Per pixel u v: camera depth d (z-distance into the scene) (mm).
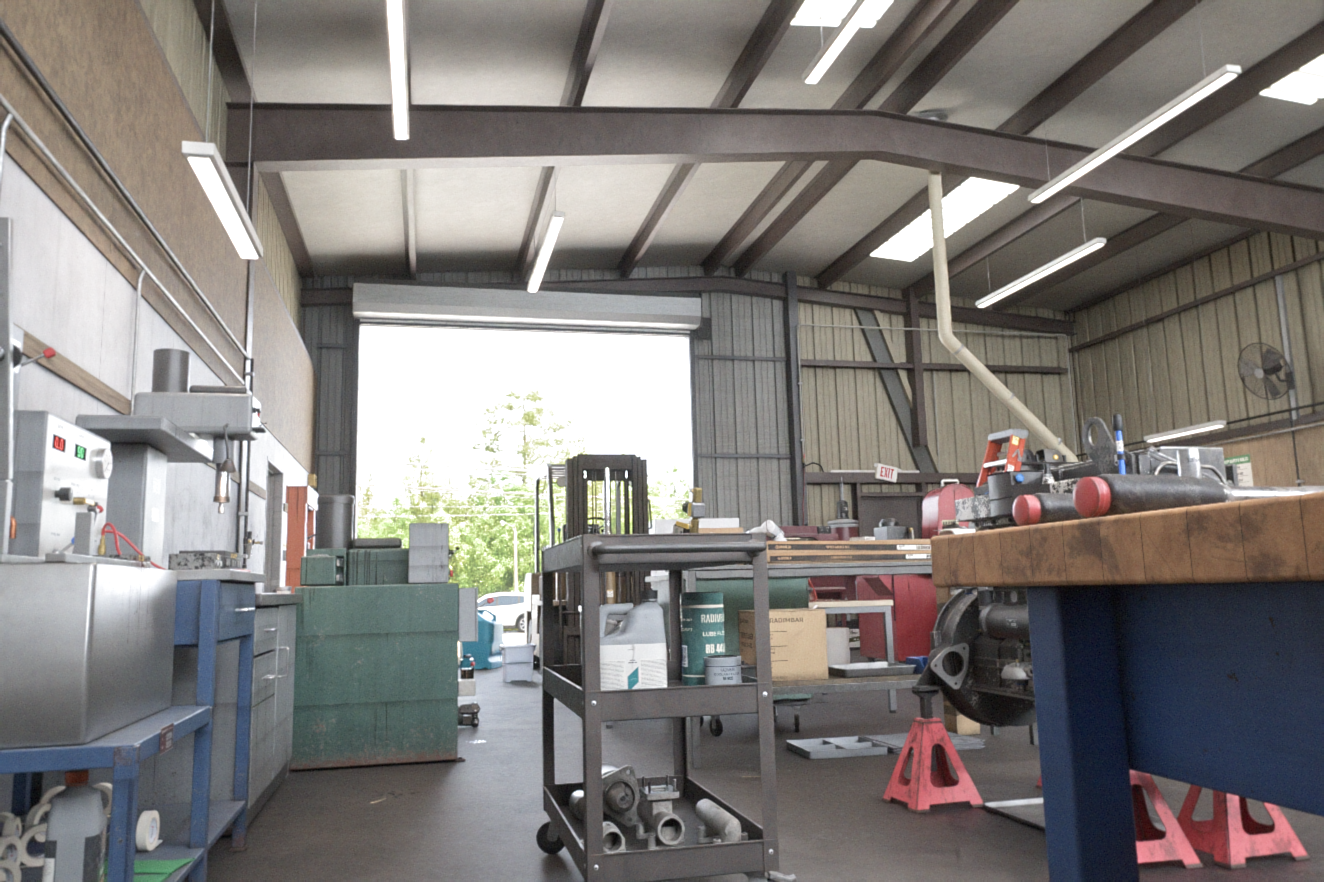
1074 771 790
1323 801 635
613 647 2495
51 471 2882
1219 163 10332
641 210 11712
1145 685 793
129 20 4598
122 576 2281
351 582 5324
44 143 3599
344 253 12106
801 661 4858
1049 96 9094
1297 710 655
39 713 2030
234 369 7198
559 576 9084
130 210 4646
